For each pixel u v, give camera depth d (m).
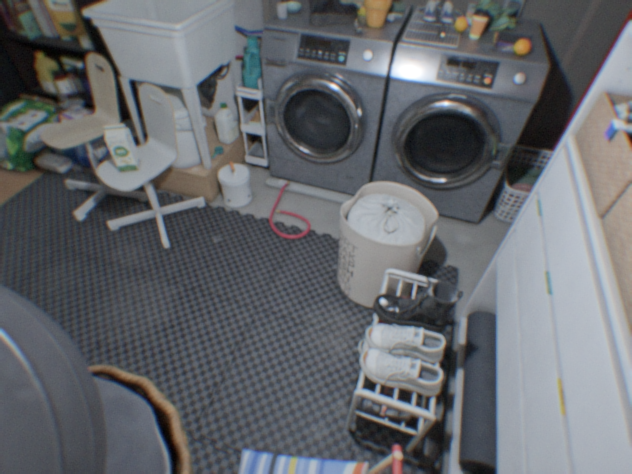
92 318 1.819
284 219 2.356
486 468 1.276
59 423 0.436
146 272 2.017
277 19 2.004
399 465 0.977
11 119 2.552
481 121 1.820
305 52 1.934
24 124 2.513
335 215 2.392
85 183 2.426
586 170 0.940
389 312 1.397
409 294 1.959
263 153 2.701
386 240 1.587
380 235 1.605
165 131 2.005
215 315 1.846
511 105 1.787
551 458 0.746
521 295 1.122
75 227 2.233
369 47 1.847
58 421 0.435
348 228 1.620
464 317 1.798
